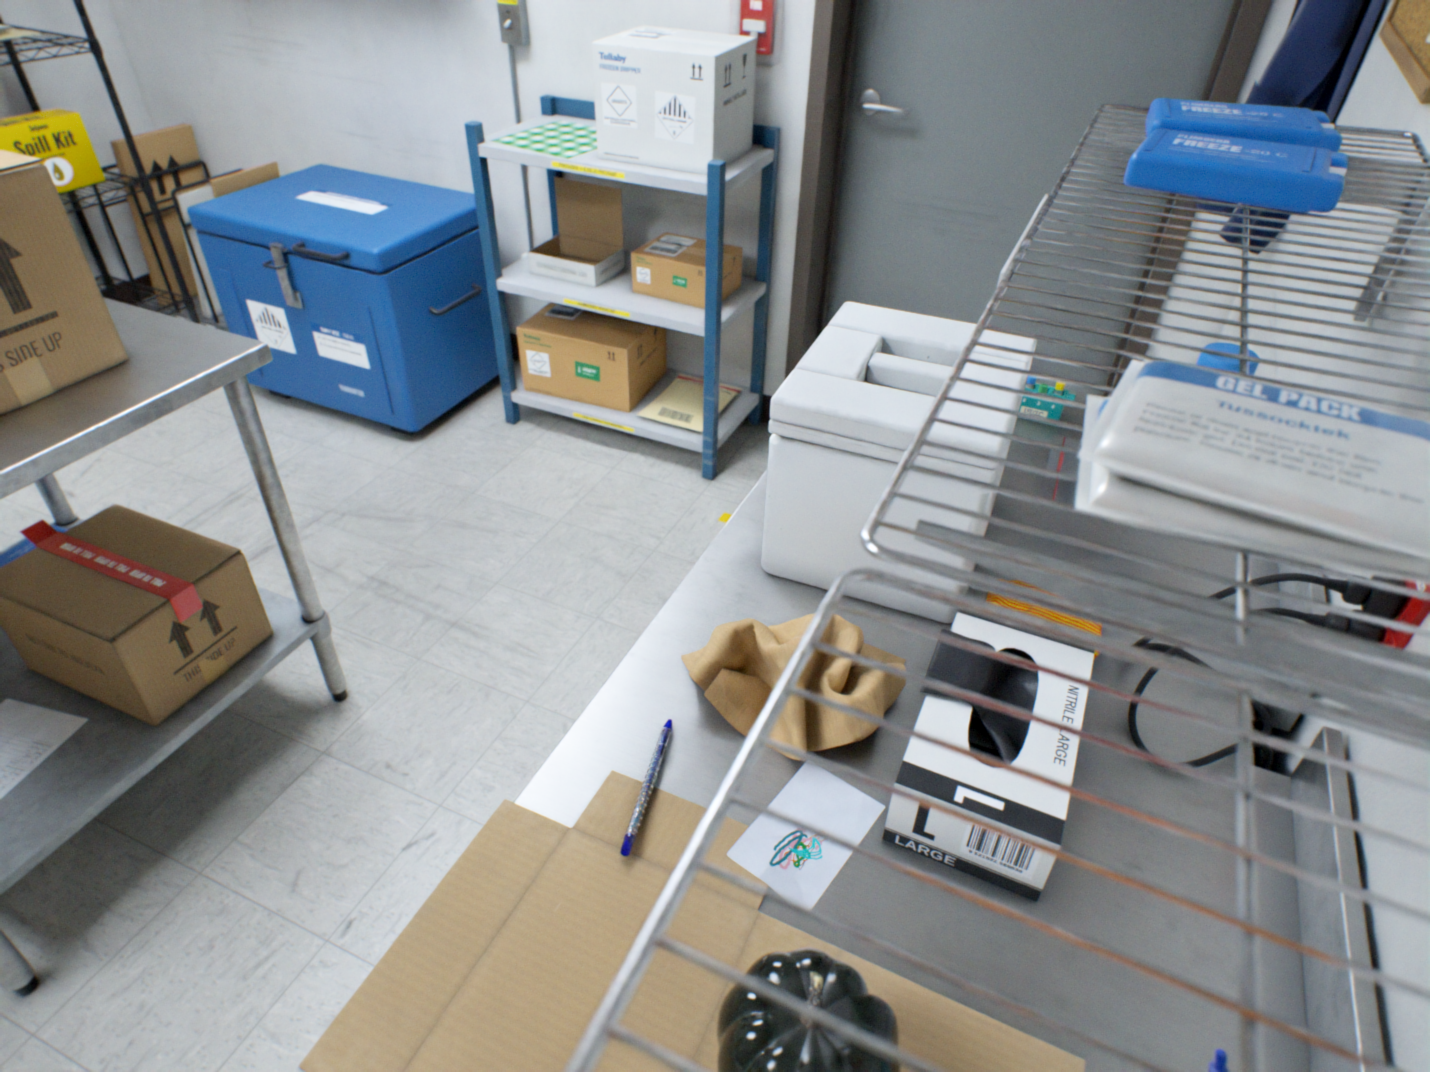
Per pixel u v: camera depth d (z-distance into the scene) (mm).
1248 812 319
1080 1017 650
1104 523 1120
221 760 1911
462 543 2504
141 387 1420
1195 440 424
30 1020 1504
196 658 1699
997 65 2358
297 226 2640
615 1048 624
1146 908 717
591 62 2642
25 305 1331
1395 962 606
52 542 1729
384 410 2853
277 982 1551
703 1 2419
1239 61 2005
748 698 851
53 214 1333
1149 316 2359
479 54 2782
